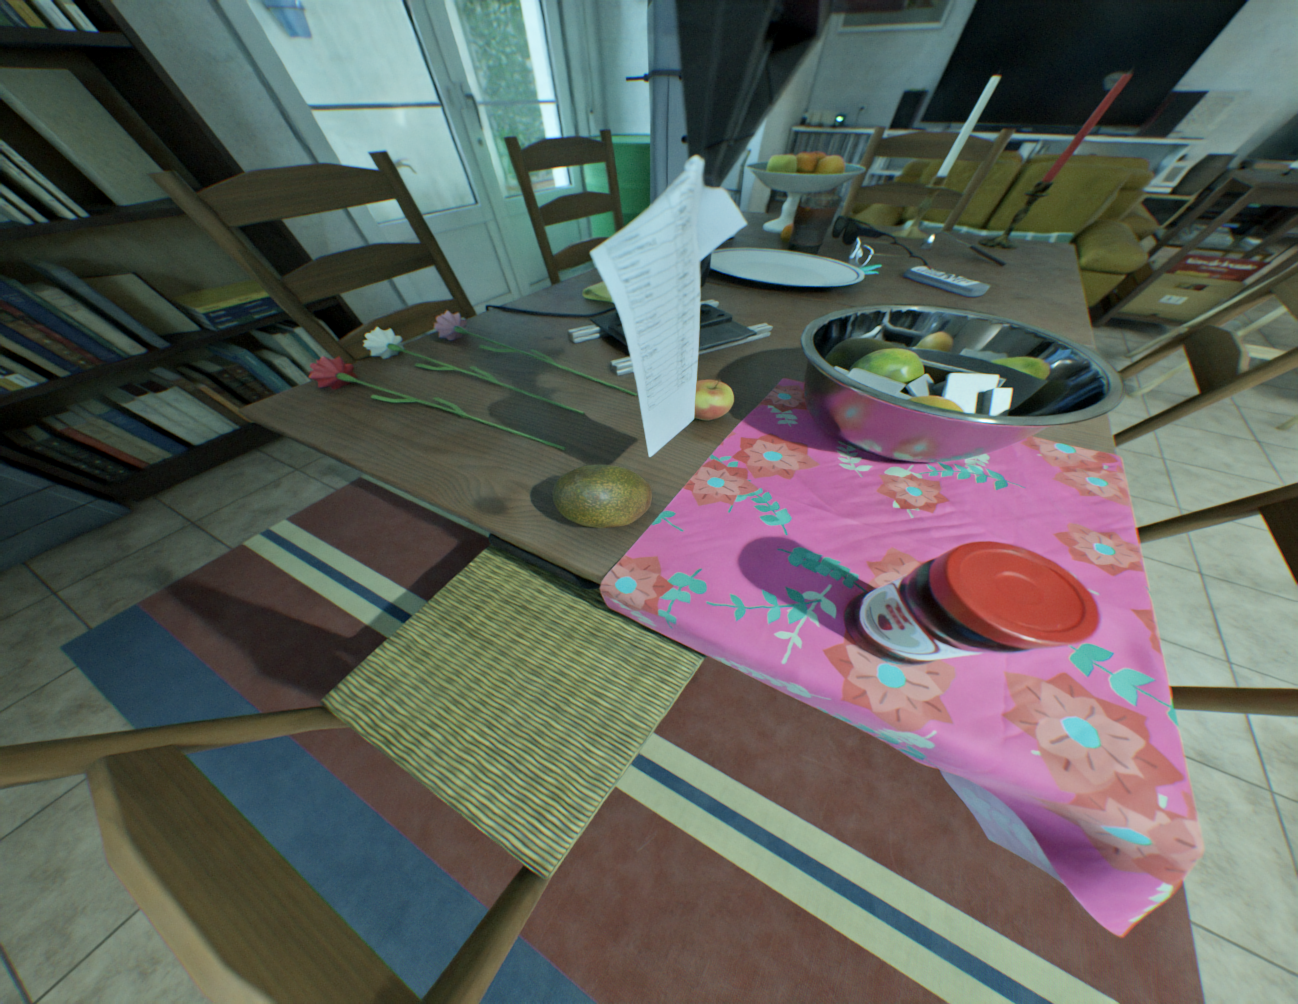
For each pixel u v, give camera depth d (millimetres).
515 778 434
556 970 599
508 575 616
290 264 1362
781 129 2126
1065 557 330
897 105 3900
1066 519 359
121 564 1114
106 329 1054
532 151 978
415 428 456
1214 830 716
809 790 753
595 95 2134
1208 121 3146
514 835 401
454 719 475
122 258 1158
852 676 262
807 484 391
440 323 587
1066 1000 579
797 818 724
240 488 1326
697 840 702
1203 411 1650
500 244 2149
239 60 1152
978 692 256
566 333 634
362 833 709
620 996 582
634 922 633
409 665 519
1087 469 407
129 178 1026
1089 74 3209
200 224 568
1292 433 1544
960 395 409
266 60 1198
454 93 1625
